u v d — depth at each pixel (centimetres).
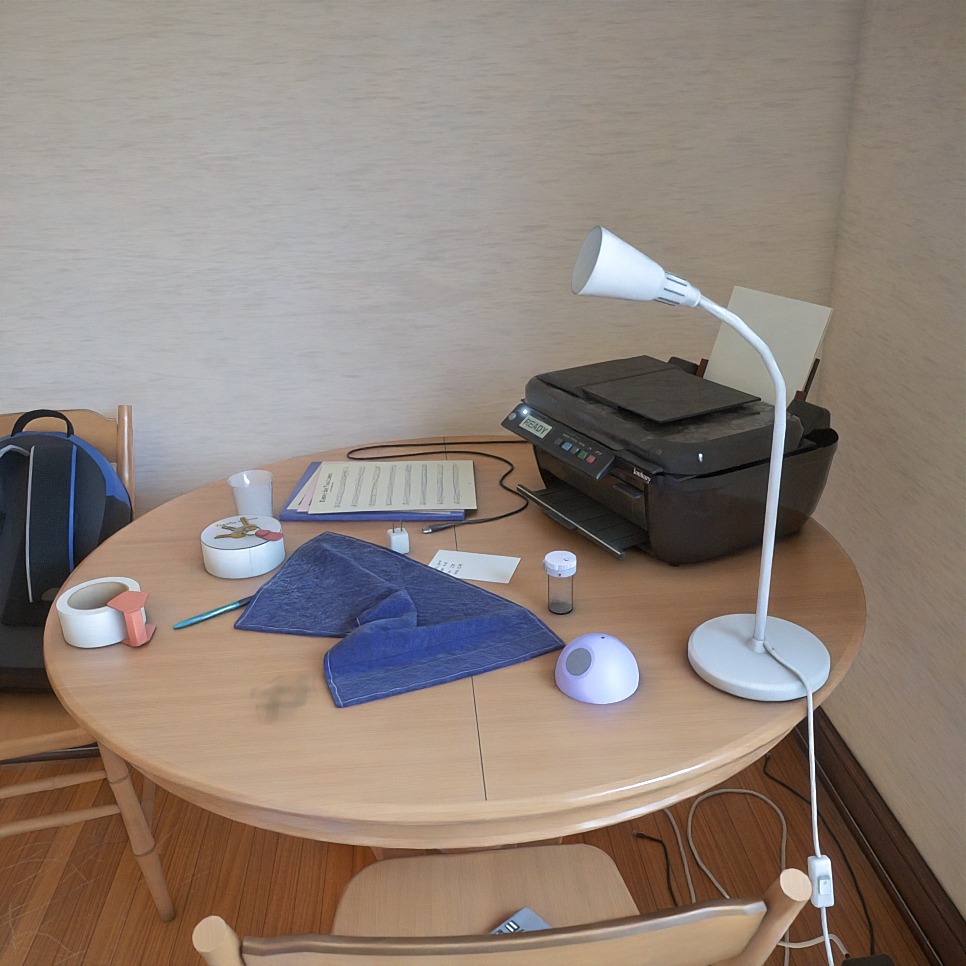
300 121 172.3
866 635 184.1
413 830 101.0
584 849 128.3
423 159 176.3
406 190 178.2
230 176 174.9
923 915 165.3
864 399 179.4
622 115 176.1
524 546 147.6
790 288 191.1
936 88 150.1
